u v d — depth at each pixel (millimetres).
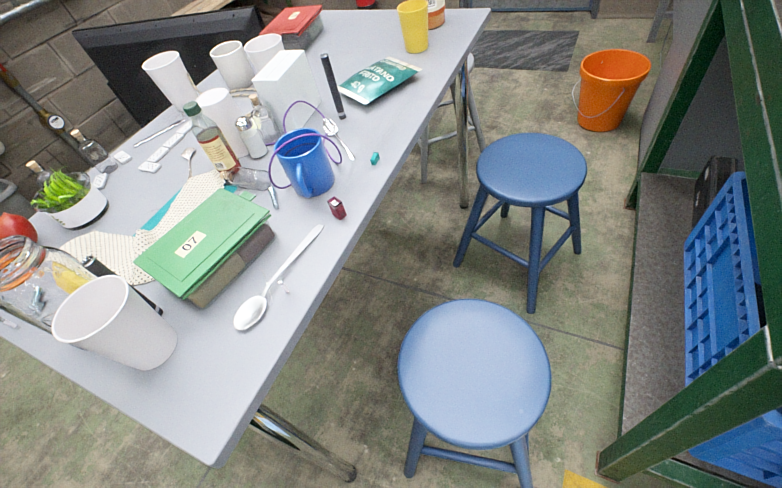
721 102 1164
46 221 769
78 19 2115
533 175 1026
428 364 748
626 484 930
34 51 1978
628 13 2337
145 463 1156
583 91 1664
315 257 587
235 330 528
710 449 729
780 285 411
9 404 1368
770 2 608
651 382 898
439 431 667
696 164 1337
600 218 1443
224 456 437
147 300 541
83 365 534
